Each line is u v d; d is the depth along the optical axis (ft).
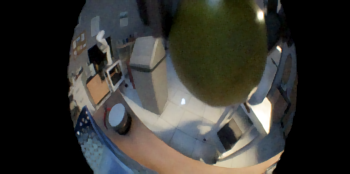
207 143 2.283
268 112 0.560
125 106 0.596
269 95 2.427
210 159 1.774
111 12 2.152
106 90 2.956
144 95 2.631
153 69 2.016
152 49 1.959
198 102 3.898
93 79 1.720
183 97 4.102
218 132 1.859
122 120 0.368
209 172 0.273
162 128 2.678
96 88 2.022
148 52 1.963
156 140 0.443
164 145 0.426
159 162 0.323
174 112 3.340
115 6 2.220
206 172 0.277
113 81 2.886
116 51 4.084
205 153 1.983
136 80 2.329
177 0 9.457
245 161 1.152
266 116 0.524
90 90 1.456
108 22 2.314
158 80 2.519
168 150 0.402
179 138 2.448
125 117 0.412
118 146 0.284
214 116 3.239
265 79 0.651
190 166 0.323
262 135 0.402
